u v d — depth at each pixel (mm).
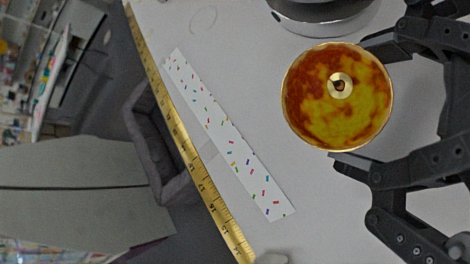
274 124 180
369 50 101
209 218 1263
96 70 2701
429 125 112
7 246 640
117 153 1453
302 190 159
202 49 241
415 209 109
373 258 118
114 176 1296
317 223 148
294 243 154
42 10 2413
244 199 184
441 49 56
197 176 215
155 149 1345
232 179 194
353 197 137
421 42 65
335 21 138
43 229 687
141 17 348
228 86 212
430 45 60
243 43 211
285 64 183
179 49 264
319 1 127
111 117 2142
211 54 232
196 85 235
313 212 151
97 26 3042
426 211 104
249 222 178
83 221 906
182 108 242
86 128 2571
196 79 237
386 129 131
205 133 219
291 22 162
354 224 132
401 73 128
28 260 854
